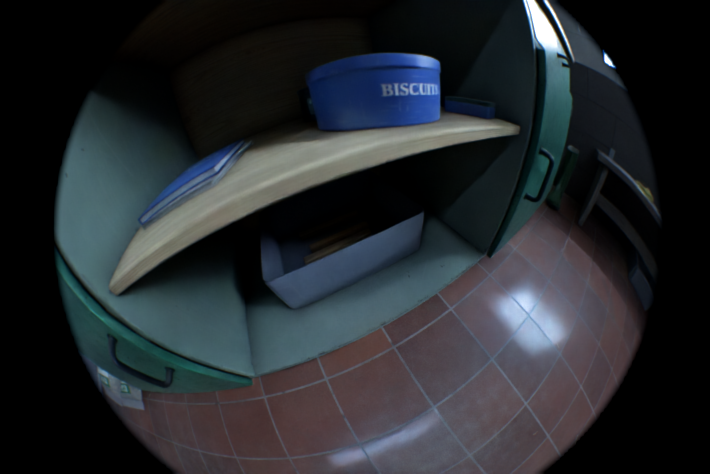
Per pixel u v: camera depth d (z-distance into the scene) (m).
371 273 0.455
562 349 0.224
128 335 0.068
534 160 0.231
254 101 0.404
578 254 0.413
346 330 0.364
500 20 0.089
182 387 0.181
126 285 0.077
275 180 0.118
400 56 0.124
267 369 0.301
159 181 0.214
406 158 0.607
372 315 0.382
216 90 0.320
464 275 0.521
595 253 0.364
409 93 0.156
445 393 0.288
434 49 0.263
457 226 0.510
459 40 0.196
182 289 0.216
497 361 0.304
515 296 0.418
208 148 0.413
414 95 0.158
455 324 0.416
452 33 0.194
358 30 0.362
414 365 0.361
